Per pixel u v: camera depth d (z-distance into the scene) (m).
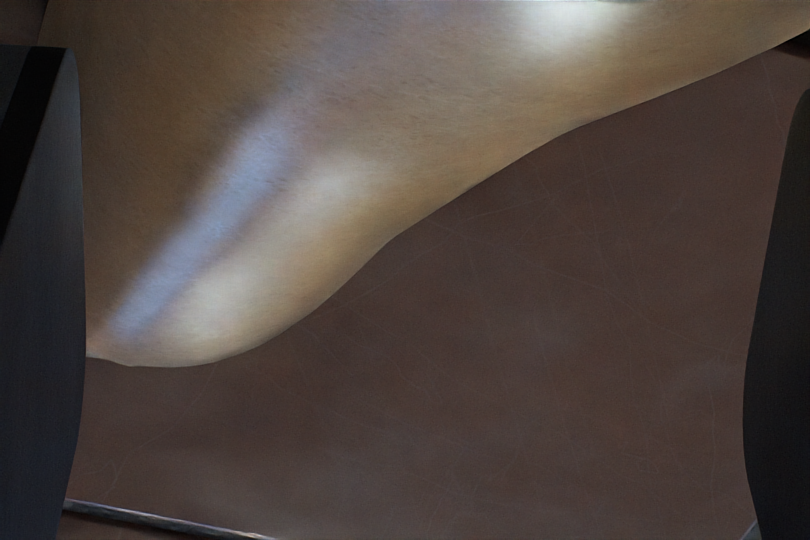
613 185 0.210
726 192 0.214
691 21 0.120
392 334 0.219
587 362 0.227
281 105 0.138
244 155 0.145
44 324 0.087
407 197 0.151
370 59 0.129
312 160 0.144
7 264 0.077
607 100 0.134
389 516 0.238
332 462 0.230
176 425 0.222
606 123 0.205
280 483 0.231
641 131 0.206
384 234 0.160
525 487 0.239
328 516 0.236
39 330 0.086
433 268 0.213
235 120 0.142
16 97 0.085
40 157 0.084
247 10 0.130
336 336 0.218
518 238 0.213
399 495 0.236
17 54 0.089
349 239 0.158
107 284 0.167
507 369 0.225
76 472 0.224
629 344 0.226
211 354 0.178
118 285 0.166
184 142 0.147
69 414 0.097
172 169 0.151
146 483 0.227
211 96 0.140
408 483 0.235
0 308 0.076
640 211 0.213
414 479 0.235
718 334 0.228
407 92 0.132
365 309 0.216
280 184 0.148
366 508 0.236
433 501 0.238
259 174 0.147
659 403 0.233
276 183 0.148
